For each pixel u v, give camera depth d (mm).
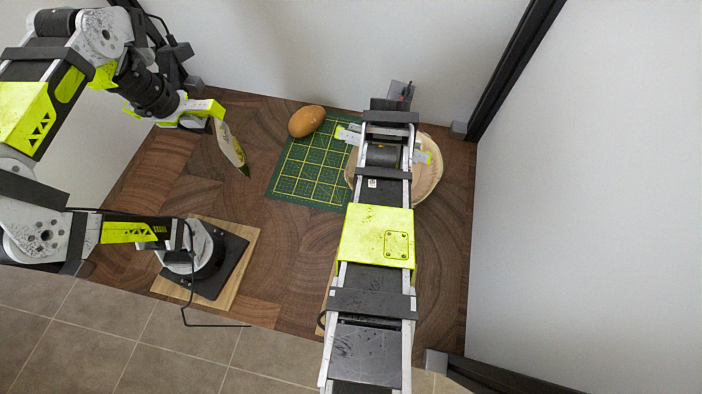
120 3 656
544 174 417
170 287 642
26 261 285
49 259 306
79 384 1253
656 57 262
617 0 333
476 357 525
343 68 729
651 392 208
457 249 681
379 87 759
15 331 1345
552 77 451
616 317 250
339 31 639
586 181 323
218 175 774
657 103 252
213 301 629
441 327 610
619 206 270
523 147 505
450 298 635
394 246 272
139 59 419
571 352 294
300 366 1274
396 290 242
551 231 371
